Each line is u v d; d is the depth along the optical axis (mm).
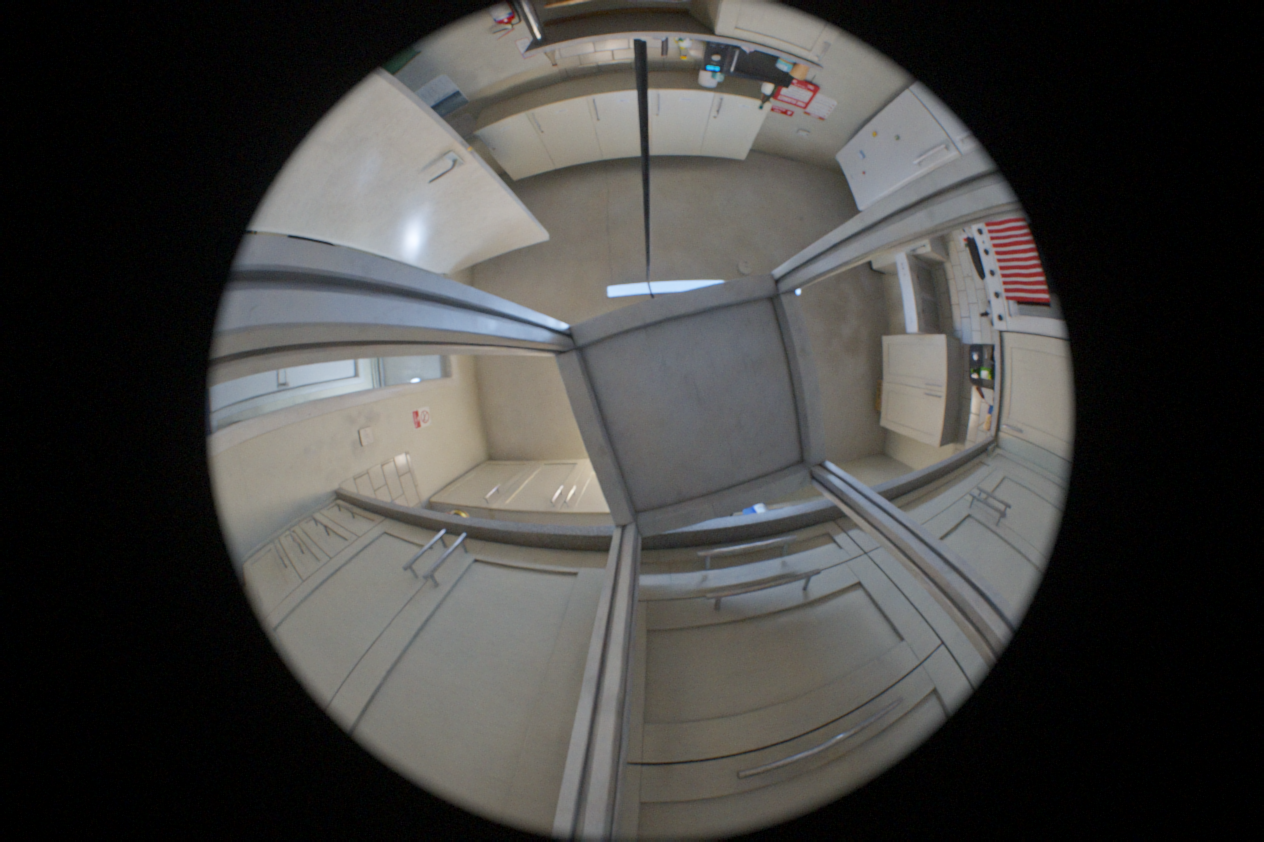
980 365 567
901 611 185
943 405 976
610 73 627
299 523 311
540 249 1724
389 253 833
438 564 374
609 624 249
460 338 145
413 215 664
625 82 662
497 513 1180
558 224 1678
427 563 410
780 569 393
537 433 2010
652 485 484
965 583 66
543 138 1030
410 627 227
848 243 184
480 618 309
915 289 1008
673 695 197
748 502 444
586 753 79
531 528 538
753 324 421
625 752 90
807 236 1602
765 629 279
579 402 419
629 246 1709
